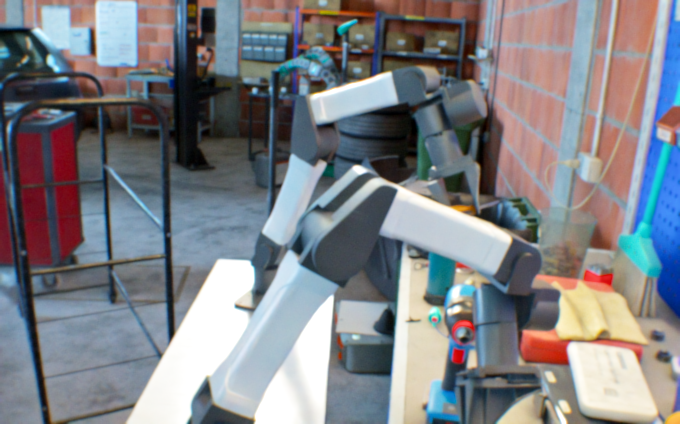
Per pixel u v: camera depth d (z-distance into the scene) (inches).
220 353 43.73
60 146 128.78
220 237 176.23
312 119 45.76
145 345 114.46
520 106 163.91
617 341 45.96
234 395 27.53
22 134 120.56
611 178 84.63
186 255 160.93
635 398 36.74
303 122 46.07
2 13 327.91
